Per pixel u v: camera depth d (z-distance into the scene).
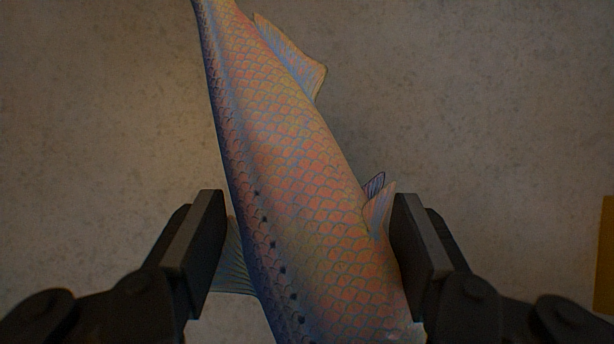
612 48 0.296
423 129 0.278
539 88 0.289
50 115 0.246
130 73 0.251
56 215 0.249
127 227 0.254
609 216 0.293
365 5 0.269
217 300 0.264
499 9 0.282
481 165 0.285
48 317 0.066
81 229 0.251
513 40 0.285
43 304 0.067
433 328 0.082
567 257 0.297
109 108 0.250
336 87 0.269
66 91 0.247
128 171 0.253
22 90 0.243
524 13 0.285
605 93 0.296
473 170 0.285
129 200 0.254
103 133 0.250
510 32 0.284
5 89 0.242
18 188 0.245
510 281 0.292
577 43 0.292
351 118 0.271
